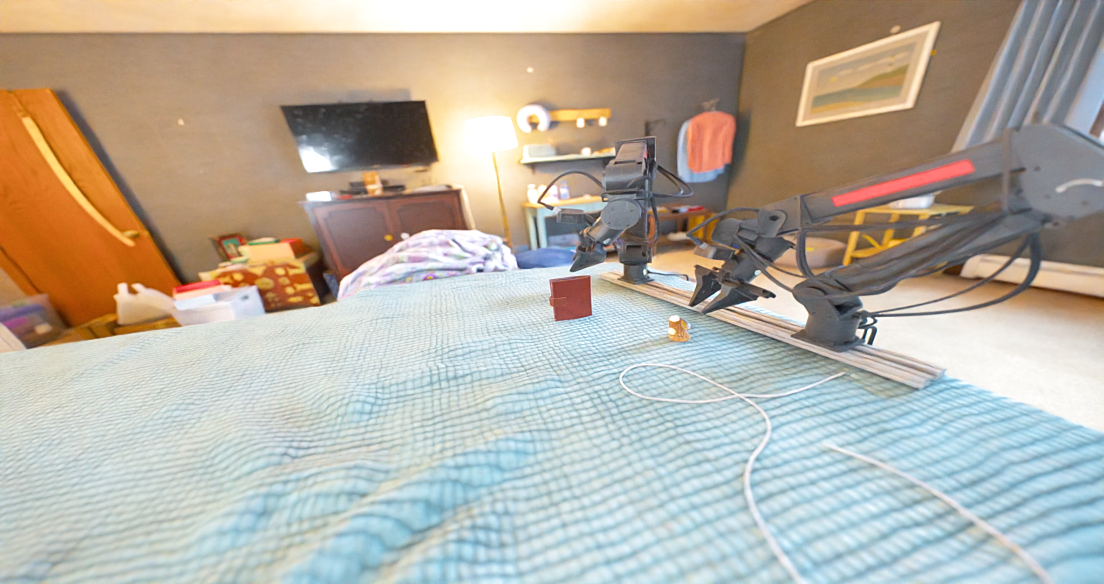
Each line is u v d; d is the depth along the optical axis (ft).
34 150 7.302
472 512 1.095
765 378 1.673
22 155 7.287
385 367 2.090
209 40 7.562
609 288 3.151
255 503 1.182
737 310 2.330
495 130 7.822
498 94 9.352
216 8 6.624
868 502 1.048
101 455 1.538
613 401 1.601
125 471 1.430
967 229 1.179
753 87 10.505
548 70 9.409
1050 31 5.216
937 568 0.861
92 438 1.664
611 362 1.927
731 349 1.954
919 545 0.923
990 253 6.769
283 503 1.189
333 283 9.154
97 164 7.642
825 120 8.833
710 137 10.644
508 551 0.993
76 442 1.644
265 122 8.381
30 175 7.443
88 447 1.603
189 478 1.371
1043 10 5.224
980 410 1.362
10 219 7.651
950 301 6.127
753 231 1.940
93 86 7.417
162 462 1.466
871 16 7.559
